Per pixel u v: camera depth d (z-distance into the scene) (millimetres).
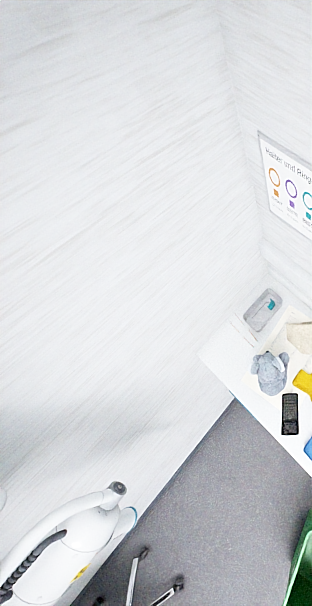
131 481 1167
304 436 924
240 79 534
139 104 442
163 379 946
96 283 546
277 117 536
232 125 617
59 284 488
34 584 475
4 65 310
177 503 1576
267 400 970
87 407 711
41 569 481
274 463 1682
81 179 431
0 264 403
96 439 813
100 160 438
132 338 713
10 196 373
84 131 402
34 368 533
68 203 433
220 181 677
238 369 1015
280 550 1501
